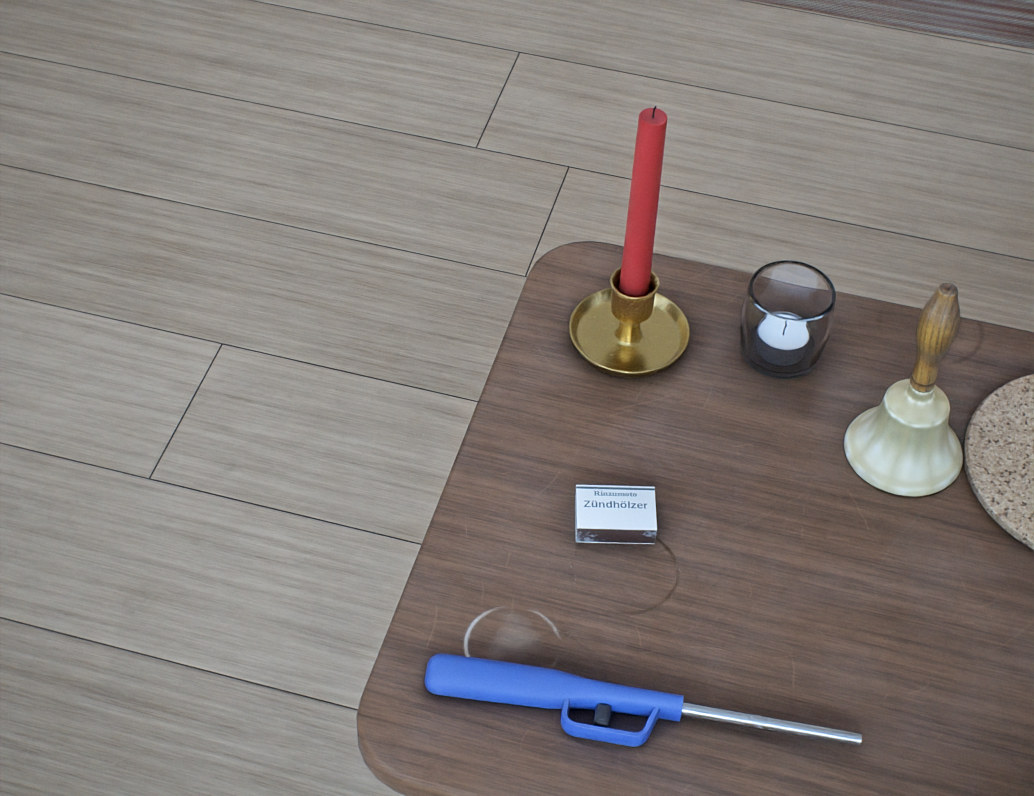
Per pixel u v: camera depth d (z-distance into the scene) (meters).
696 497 1.236
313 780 1.555
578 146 2.130
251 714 1.597
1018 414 1.282
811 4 2.329
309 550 1.720
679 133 2.151
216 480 1.775
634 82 2.214
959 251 2.025
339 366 1.882
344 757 1.571
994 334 1.349
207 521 1.741
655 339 1.331
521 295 1.365
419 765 1.091
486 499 1.230
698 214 2.055
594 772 1.091
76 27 2.258
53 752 1.567
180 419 1.827
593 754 1.099
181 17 2.278
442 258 1.995
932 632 1.166
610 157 2.118
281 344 1.901
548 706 1.112
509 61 2.235
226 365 1.879
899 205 2.074
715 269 1.388
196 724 1.589
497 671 1.116
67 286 1.951
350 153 2.110
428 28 2.276
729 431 1.277
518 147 2.126
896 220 2.057
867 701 1.130
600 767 1.093
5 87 2.175
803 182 2.097
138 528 1.733
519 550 1.202
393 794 1.548
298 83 2.195
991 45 2.283
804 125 2.167
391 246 2.006
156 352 1.889
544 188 2.078
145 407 1.837
